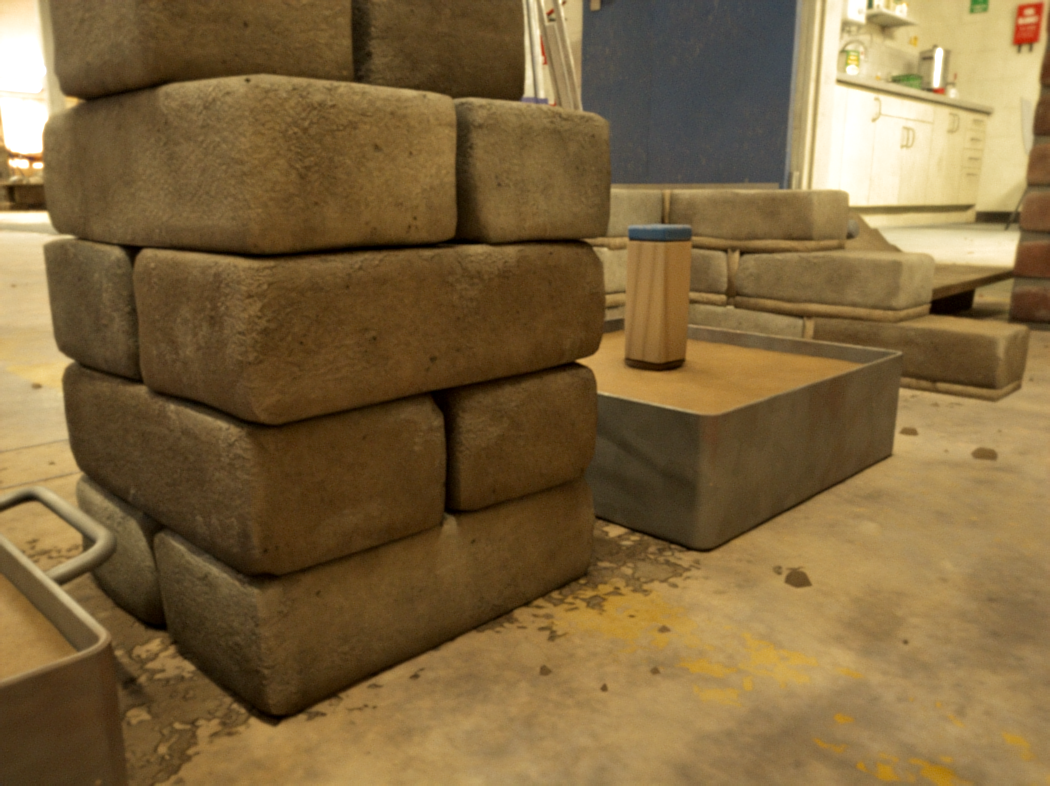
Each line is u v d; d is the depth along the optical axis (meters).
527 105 0.397
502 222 0.397
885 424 0.707
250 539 0.334
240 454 0.328
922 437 0.788
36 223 5.957
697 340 0.853
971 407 0.901
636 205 1.140
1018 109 6.729
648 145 3.341
